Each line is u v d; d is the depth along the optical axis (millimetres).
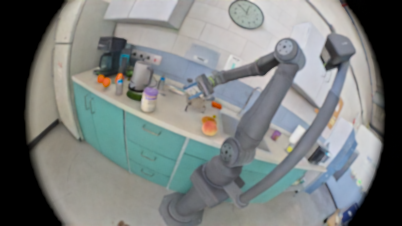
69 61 385
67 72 412
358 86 666
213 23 820
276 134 937
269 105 324
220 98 1148
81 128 761
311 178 1305
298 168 779
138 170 892
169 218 731
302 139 251
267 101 327
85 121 698
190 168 782
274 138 952
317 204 1131
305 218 846
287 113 1161
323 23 503
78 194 371
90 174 659
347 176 1040
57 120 625
